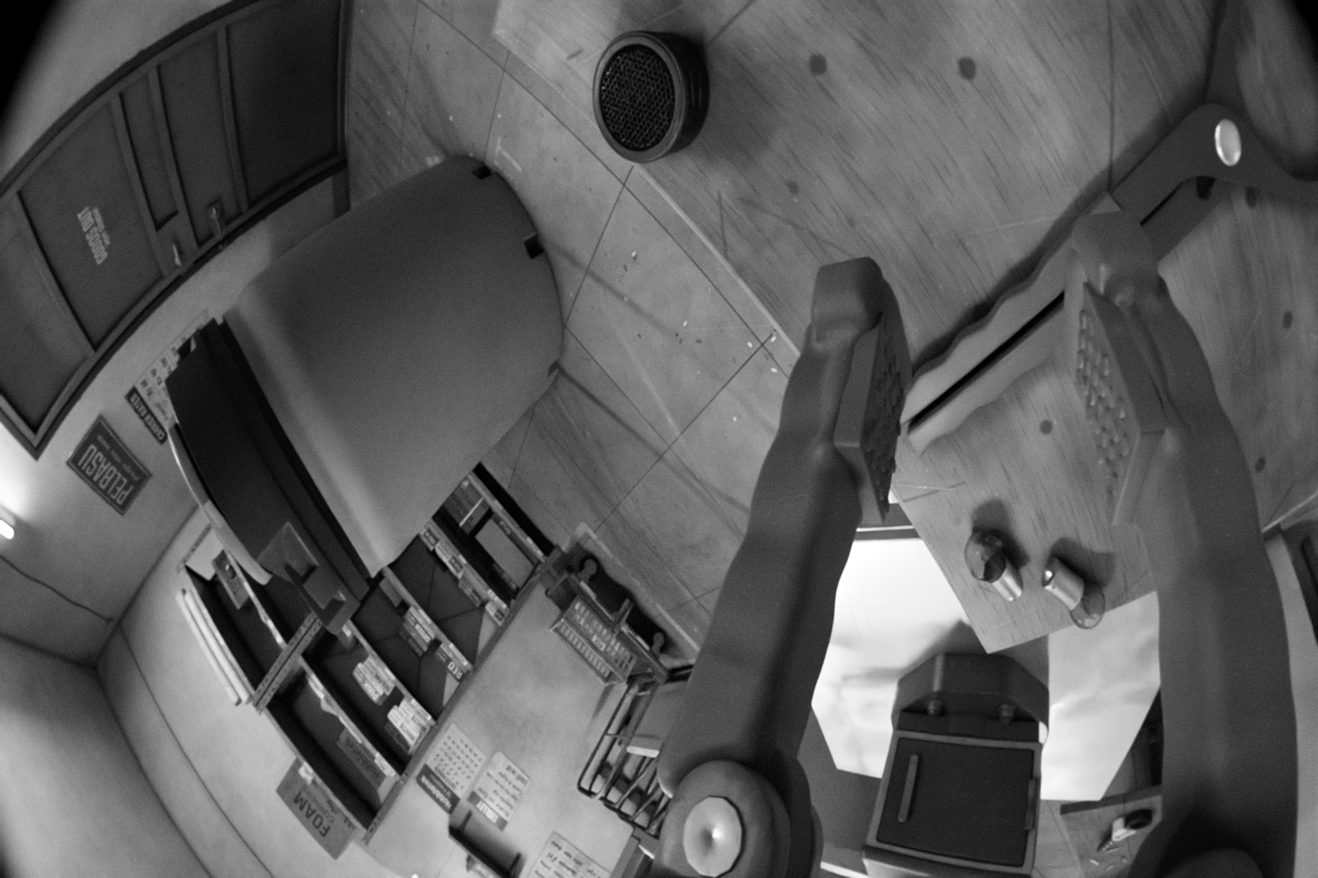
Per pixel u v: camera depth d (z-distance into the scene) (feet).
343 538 3.131
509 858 7.359
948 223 0.433
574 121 3.365
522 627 9.182
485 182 3.987
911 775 1.308
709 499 5.434
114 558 3.301
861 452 0.223
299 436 2.581
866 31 0.352
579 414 5.847
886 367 0.260
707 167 0.560
